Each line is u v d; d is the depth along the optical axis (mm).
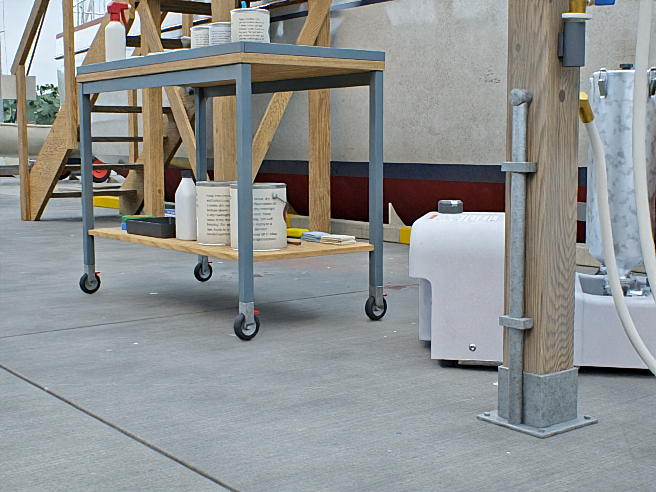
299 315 3077
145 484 1563
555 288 1837
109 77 3232
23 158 6775
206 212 2925
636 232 2257
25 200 6808
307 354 2513
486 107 4604
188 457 1696
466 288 2305
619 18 3928
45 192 6590
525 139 1804
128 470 1629
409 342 2659
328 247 2878
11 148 12560
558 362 1860
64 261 4489
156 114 5472
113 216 7197
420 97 4938
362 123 5369
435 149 4989
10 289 3640
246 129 2618
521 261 1826
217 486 1552
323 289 3615
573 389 1887
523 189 1812
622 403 2035
